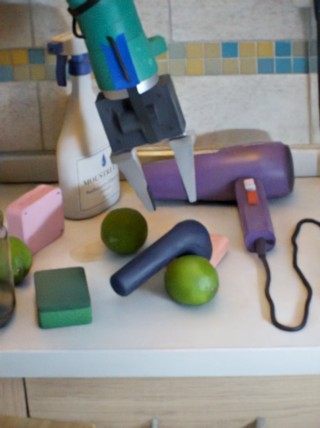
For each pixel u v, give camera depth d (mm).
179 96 1709
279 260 1505
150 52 1326
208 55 1678
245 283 1454
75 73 1577
